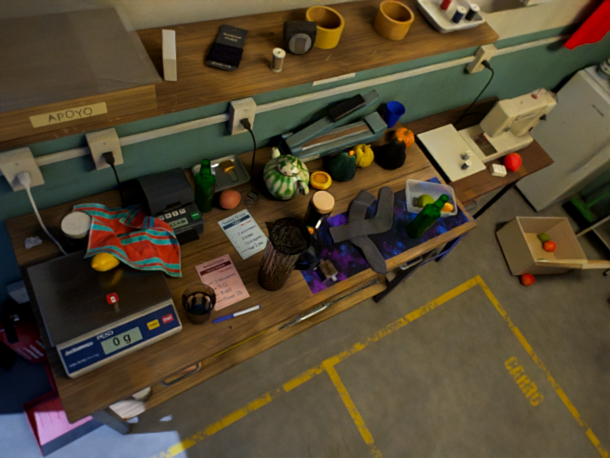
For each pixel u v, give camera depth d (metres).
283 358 2.075
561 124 2.579
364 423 2.018
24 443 1.677
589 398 2.368
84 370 1.030
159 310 1.109
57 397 1.774
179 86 0.873
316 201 1.271
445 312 2.414
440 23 1.212
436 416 2.116
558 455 2.169
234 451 1.836
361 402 2.062
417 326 2.330
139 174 1.336
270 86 0.941
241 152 1.514
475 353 2.334
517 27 1.752
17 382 1.769
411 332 2.304
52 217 1.234
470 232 2.741
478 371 2.287
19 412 1.721
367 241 1.440
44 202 1.229
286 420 1.944
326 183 1.480
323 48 1.039
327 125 1.453
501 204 2.928
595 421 2.309
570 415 2.291
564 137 2.590
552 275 2.731
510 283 2.621
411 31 1.164
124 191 1.328
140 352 1.117
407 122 1.983
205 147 1.388
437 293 2.461
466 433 2.111
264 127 1.457
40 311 1.019
